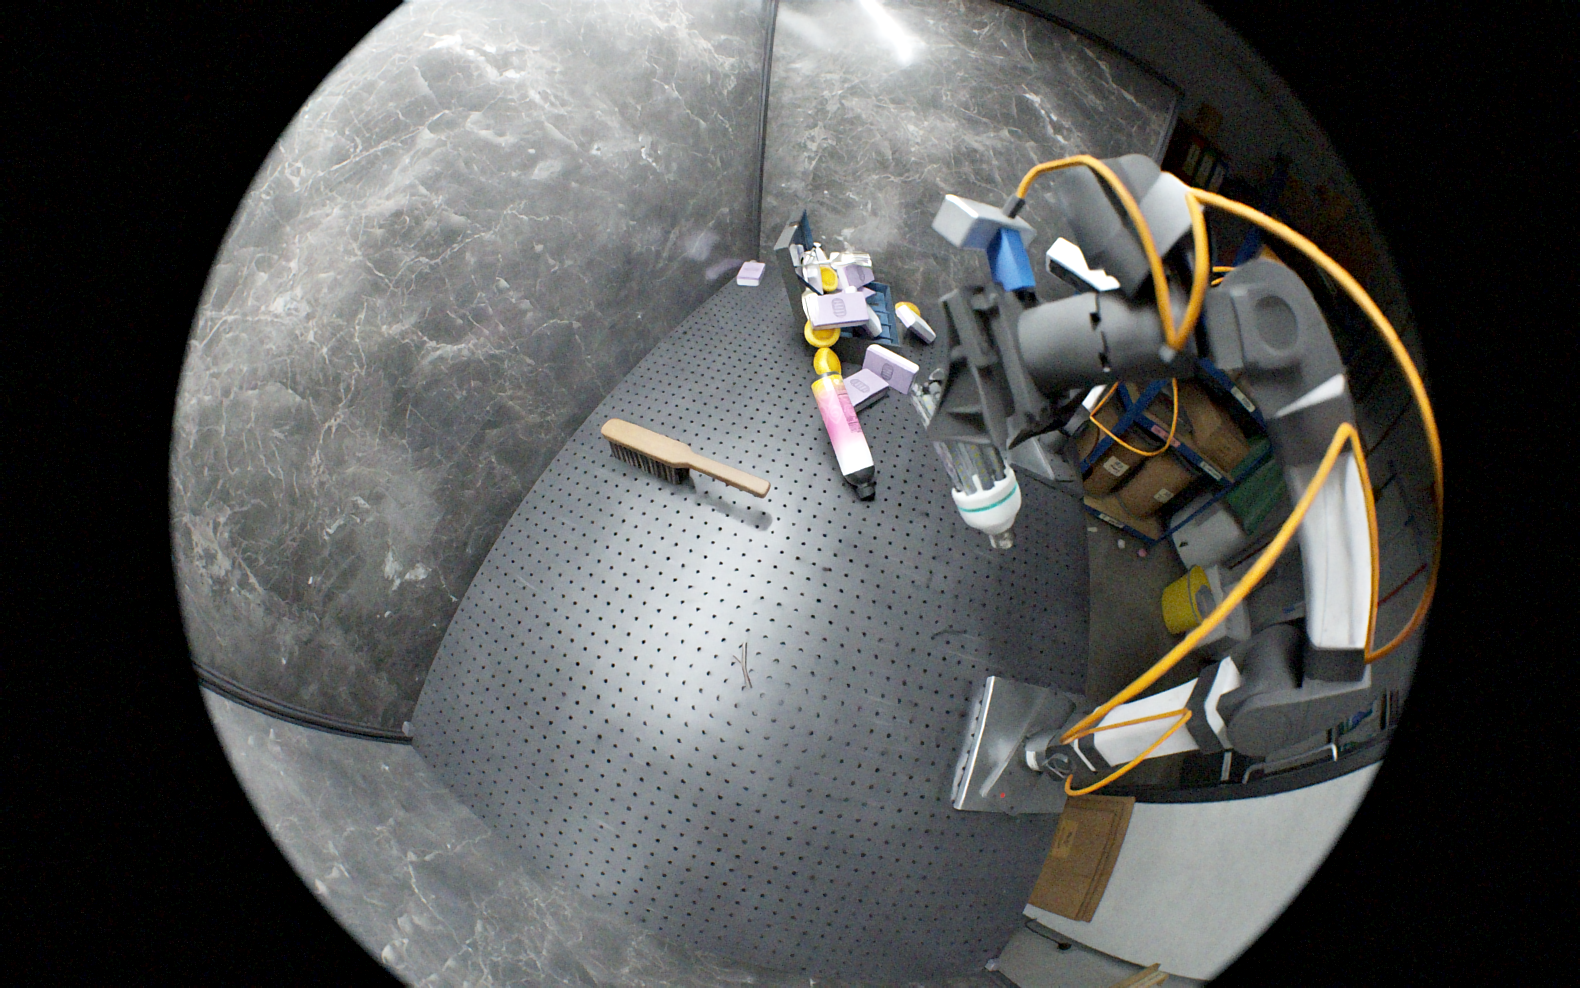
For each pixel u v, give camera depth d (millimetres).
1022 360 189
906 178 705
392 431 251
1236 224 491
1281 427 65
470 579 440
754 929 238
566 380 552
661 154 468
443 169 154
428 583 349
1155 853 348
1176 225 73
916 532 581
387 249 148
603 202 427
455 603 409
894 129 598
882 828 339
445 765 271
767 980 165
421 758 257
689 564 517
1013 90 393
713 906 254
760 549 541
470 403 369
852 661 465
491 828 241
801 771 380
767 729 407
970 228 160
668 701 411
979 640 491
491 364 382
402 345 228
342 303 123
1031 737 374
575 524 527
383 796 119
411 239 173
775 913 259
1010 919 227
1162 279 91
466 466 393
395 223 140
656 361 749
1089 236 119
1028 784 346
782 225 928
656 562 512
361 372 182
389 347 211
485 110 142
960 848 317
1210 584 1251
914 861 312
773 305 909
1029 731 389
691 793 348
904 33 351
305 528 133
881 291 936
